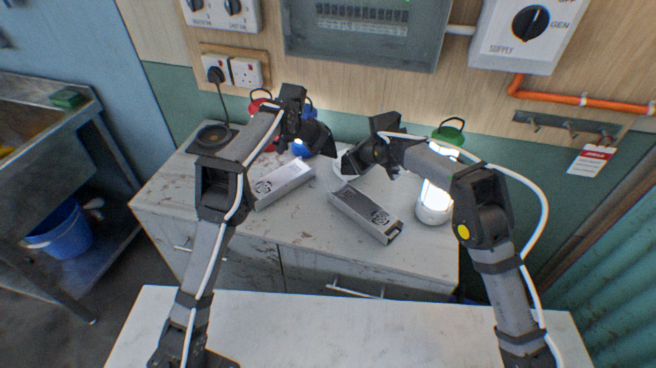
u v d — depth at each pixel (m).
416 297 0.878
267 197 0.928
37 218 1.240
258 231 0.885
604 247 1.025
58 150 1.261
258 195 0.921
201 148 1.108
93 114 1.330
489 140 1.012
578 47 0.764
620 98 0.815
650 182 0.879
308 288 1.016
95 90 1.332
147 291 0.809
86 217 1.752
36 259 1.576
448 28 0.772
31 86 1.370
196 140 1.114
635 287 0.881
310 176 1.017
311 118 0.905
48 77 1.354
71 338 1.514
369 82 0.966
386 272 0.831
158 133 1.414
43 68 1.324
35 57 1.293
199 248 0.615
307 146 0.893
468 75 0.875
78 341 1.507
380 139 0.795
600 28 0.727
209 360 0.687
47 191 1.254
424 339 0.731
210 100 1.204
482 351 0.713
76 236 1.525
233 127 1.207
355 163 0.892
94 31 1.128
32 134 1.451
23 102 1.321
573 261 1.150
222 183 0.630
